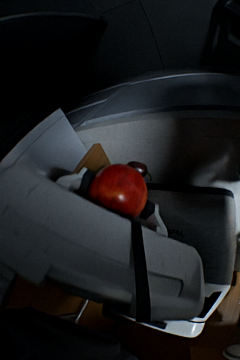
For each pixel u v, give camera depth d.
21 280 0.139
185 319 0.058
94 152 0.277
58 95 1.204
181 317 0.058
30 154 0.198
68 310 0.215
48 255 0.067
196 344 0.252
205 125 0.173
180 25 0.440
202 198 0.238
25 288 0.142
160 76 0.479
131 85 0.488
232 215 0.197
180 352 0.247
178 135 0.207
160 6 0.361
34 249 0.064
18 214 0.074
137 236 0.100
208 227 0.200
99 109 0.366
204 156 0.216
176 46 0.574
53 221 0.081
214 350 0.187
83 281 0.055
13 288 0.124
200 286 0.084
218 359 0.123
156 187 0.301
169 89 0.306
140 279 0.071
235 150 0.178
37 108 1.020
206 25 0.371
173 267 0.095
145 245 0.100
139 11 0.426
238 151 0.176
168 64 0.701
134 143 0.257
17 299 0.124
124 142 0.264
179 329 0.167
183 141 0.212
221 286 0.134
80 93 1.124
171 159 0.254
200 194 0.245
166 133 0.213
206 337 0.259
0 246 0.053
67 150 0.268
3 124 2.038
